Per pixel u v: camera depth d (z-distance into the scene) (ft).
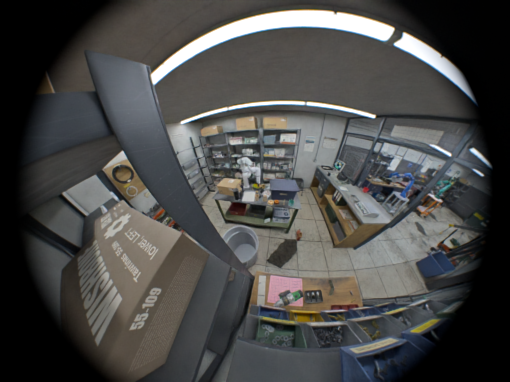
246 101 4.177
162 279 0.333
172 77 1.210
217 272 0.707
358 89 1.492
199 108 4.057
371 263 3.195
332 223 5.917
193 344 0.237
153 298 0.248
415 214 4.235
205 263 0.761
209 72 1.451
